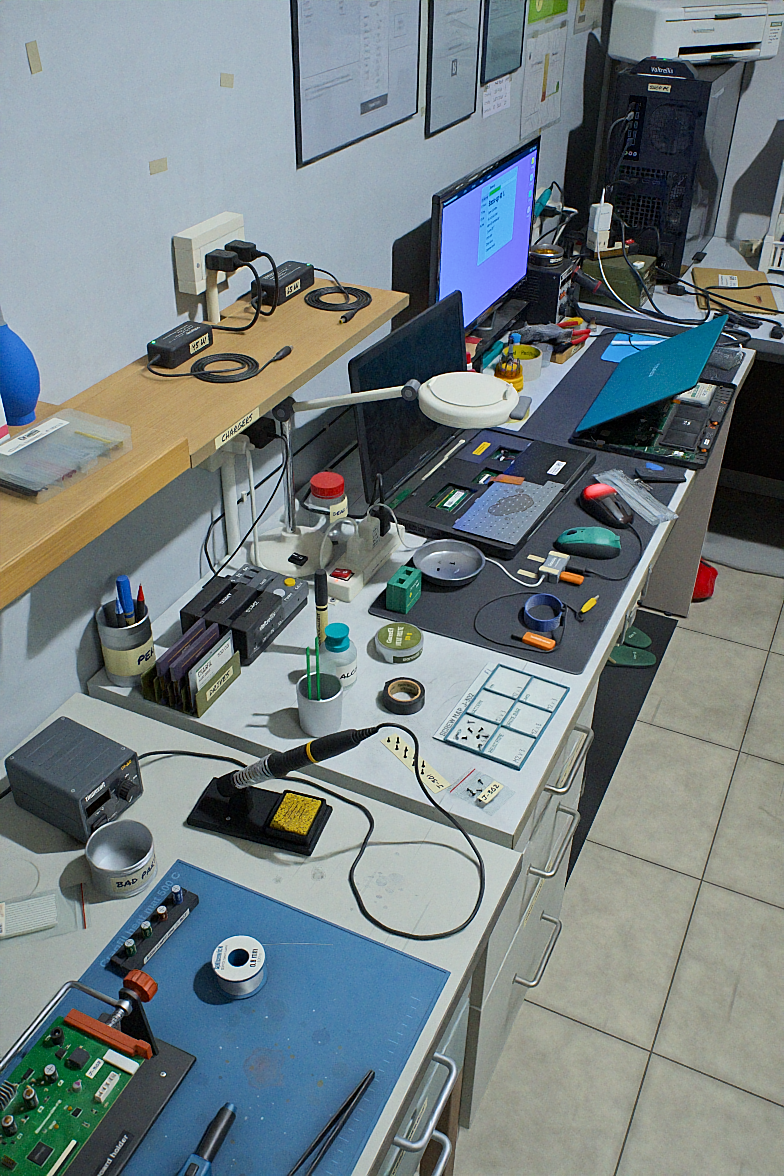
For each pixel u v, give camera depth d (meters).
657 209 2.515
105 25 1.119
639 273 2.421
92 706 1.350
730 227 2.927
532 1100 1.696
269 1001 1.007
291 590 1.497
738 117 2.776
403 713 1.342
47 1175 0.793
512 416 1.359
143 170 1.234
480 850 1.166
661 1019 1.817
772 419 3.105
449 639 1.474
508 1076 1.729
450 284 1.936
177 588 1.542
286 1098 0.929
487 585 1.578
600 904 2.013
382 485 1.610
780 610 2.799
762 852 2.123
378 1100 0.929
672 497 1.800
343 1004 1.005
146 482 1.010
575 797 1.693
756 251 2.811
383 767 1.268
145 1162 0.883
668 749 2.361
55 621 1.303
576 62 2.583
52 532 0.906
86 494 0.959
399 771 1.263
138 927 1.073
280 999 1.009
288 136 1.497
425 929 1.080
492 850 1.166
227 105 1.349
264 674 1.407
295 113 1.498
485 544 1.634
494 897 1.114
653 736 2.395
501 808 1.217
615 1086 1.717
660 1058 1.758
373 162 1.752
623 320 2.447
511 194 2.108
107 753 1.171
